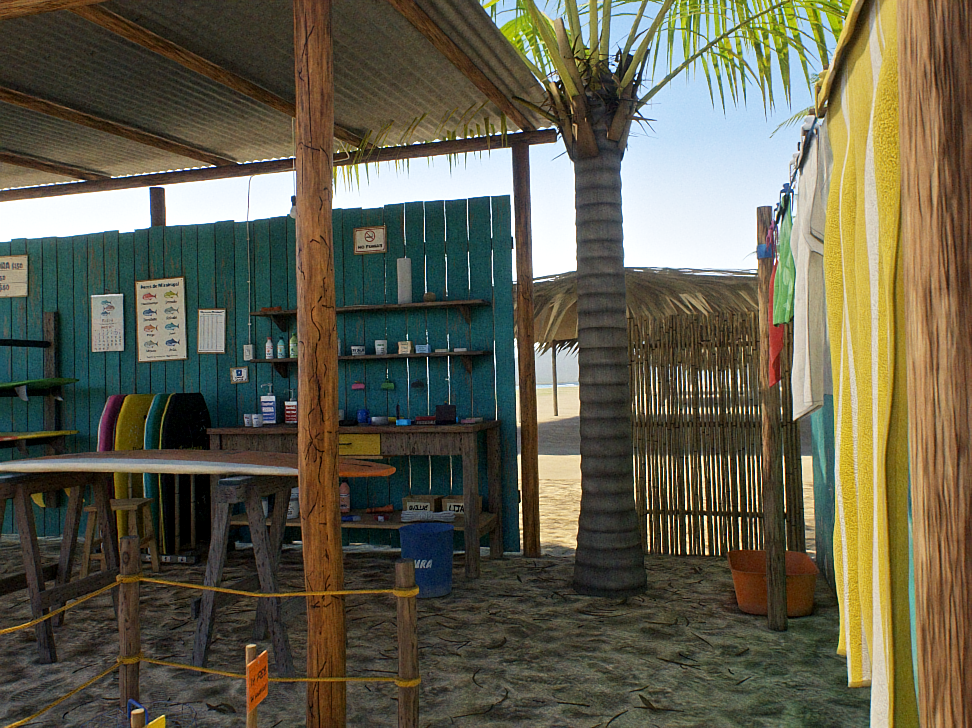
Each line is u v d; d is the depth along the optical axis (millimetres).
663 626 3601
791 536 4884
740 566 4166
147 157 5849
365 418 5254
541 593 4199
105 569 4914
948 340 748
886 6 1049
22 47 3617
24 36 3465
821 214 1798
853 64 1297
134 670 2432
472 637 3504
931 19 761
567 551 5206
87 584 3555
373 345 5401
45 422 6090
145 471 3184
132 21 3349
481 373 5184
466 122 5206
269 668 3186
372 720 2668
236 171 5714
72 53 3703
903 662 1022
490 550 5053
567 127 4283
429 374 5286
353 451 4789
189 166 6196
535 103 4875
